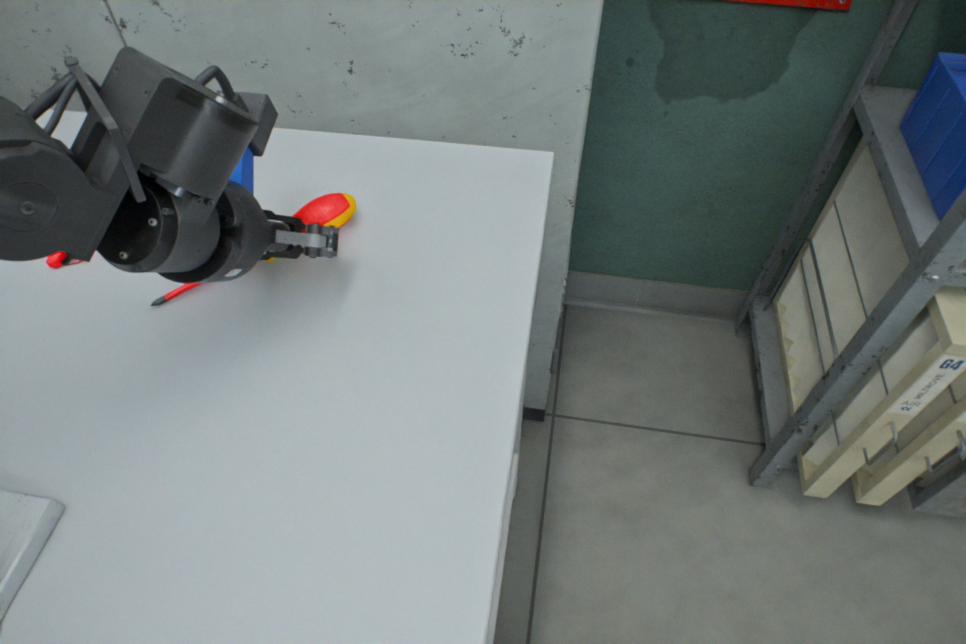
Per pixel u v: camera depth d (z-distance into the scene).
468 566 0.396
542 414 1.393
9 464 0.442
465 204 0.611
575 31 0.678
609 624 1.153
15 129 0.278
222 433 0.457
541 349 1.150
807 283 1.314
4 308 0.534
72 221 0.301
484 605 0.381
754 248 1.399
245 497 0.426
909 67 1.031
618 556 1.230
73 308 0.533
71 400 0.475
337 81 0.778
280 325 0.519
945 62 0.883
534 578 1.206
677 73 1.111
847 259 1.125
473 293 0.539
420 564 0.397
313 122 0.834
